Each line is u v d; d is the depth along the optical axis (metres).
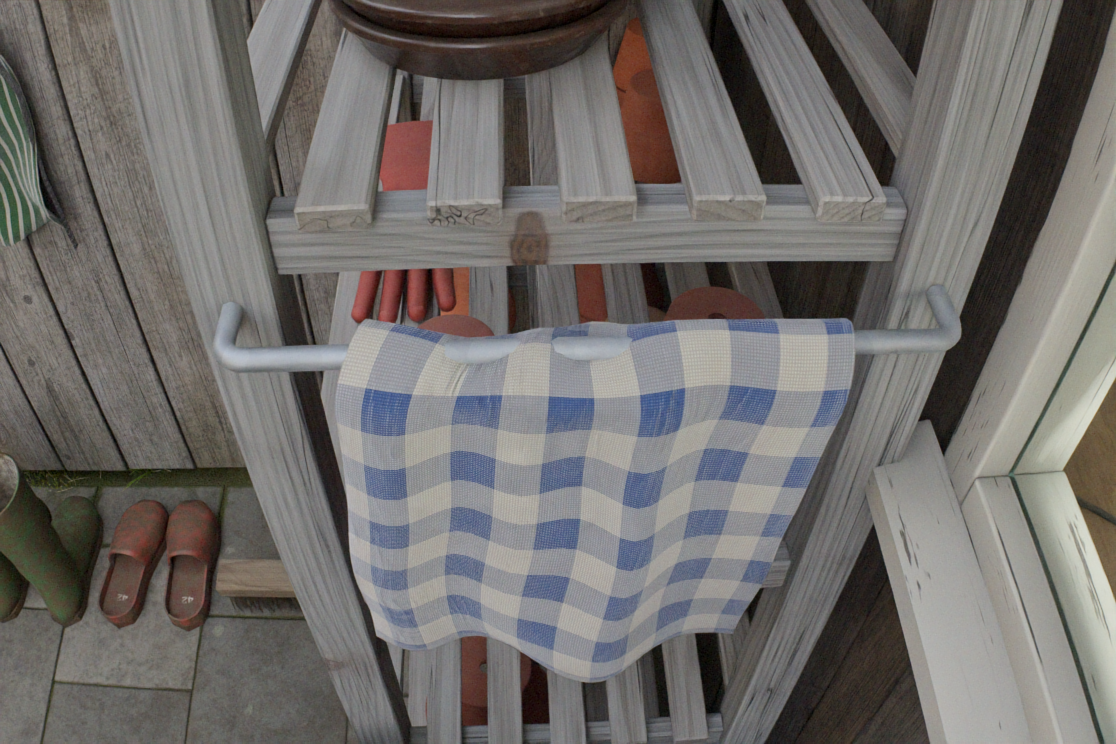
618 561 0.520
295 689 1.576
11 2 1.096
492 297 0.860
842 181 0.447
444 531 0.532
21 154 1.252
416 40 0.473
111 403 1.687
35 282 1.461
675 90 0.500
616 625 0.562
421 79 1.155
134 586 1.675
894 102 0.501
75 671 1.567
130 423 1.730
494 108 0.484
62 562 1.563
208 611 1.667
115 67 1.195
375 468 0.471
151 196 1.361
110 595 1.658
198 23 0.356
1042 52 0.379
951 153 0.421
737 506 0.523
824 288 0.836
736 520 0.533
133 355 1.600
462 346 0.445
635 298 0.860
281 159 1.333
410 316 0.825
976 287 0.541
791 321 0.450
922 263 0.470
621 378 0.443
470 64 0.485
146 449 1.787
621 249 0.471
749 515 0.529
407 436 0.454
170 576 1.684
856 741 0.746
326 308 1.548
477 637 1.154
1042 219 0.457
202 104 0.384
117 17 0.349
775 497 0.516
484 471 0.488
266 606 1.686
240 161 0.407
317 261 0.466
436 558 0.552
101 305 1.510
